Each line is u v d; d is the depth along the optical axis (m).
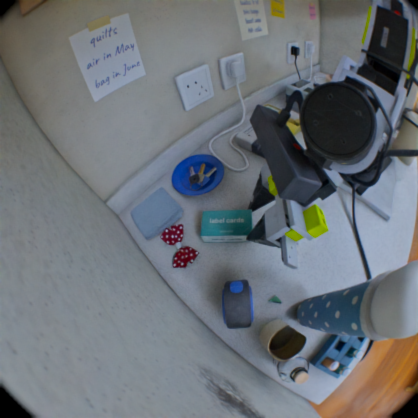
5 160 0.062
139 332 0.095
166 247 0.324
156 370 0.068
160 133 0.360
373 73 0.108
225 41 0.306
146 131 0.334
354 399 0.335
